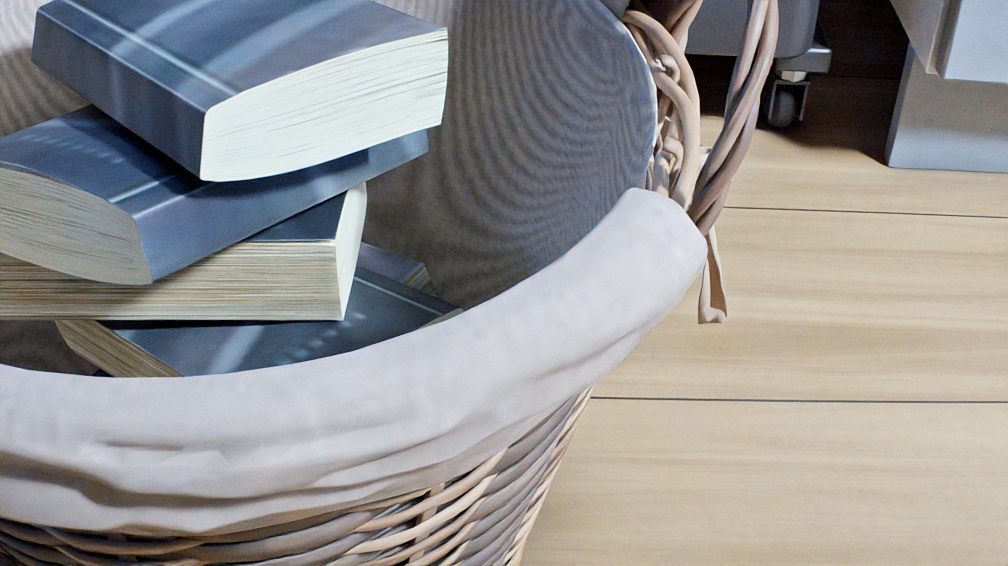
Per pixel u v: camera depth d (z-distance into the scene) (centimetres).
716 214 44.7
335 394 36.3
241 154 46.5
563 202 61.7
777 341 78.2
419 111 51.3
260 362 53.0
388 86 49.8
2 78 61.3
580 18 58.5
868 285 82.6
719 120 97.4
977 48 80.9
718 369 76.1
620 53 55.7
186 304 54.2
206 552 43.7
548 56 61.5
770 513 67.5
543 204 63.5
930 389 75.1
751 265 83.8
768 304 80.8
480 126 66.1
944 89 88.8
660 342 77.8
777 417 73.1
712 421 72.8
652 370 75.9
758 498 68.3
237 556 43.7
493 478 48.3
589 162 59.2
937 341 78.5
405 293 57.4
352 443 36.7
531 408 40.1
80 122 53.2
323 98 48.0
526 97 63.3
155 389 36.0
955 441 71.8
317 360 37.4
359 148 50.0
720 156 43.5
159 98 47.5
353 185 54.9
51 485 36.5
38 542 45.4
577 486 68.7
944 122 90.6
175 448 35.6
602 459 70.3
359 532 45.3
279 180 51.1
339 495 38.8
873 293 82.0
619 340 41.3
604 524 66.7
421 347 37.8
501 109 64.8
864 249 85.6
